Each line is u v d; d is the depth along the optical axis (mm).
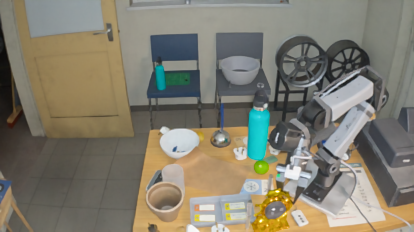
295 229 946
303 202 1033
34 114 2752
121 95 2651
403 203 959
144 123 3088
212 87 3171
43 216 2075
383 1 2457
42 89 2575
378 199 1026
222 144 1277
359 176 1128
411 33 2270
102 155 2684
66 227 2016
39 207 2144
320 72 2805
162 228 955
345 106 860
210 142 1309
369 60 2725
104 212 2159
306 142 866
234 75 2603
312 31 2897
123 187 2375
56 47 2375
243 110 3277
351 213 982
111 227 2050
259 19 2817
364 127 1215
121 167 2563
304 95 3180
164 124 3075
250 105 3295
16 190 2265
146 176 1148
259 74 2873
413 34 2275
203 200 1041
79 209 2166
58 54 2409
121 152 2722
